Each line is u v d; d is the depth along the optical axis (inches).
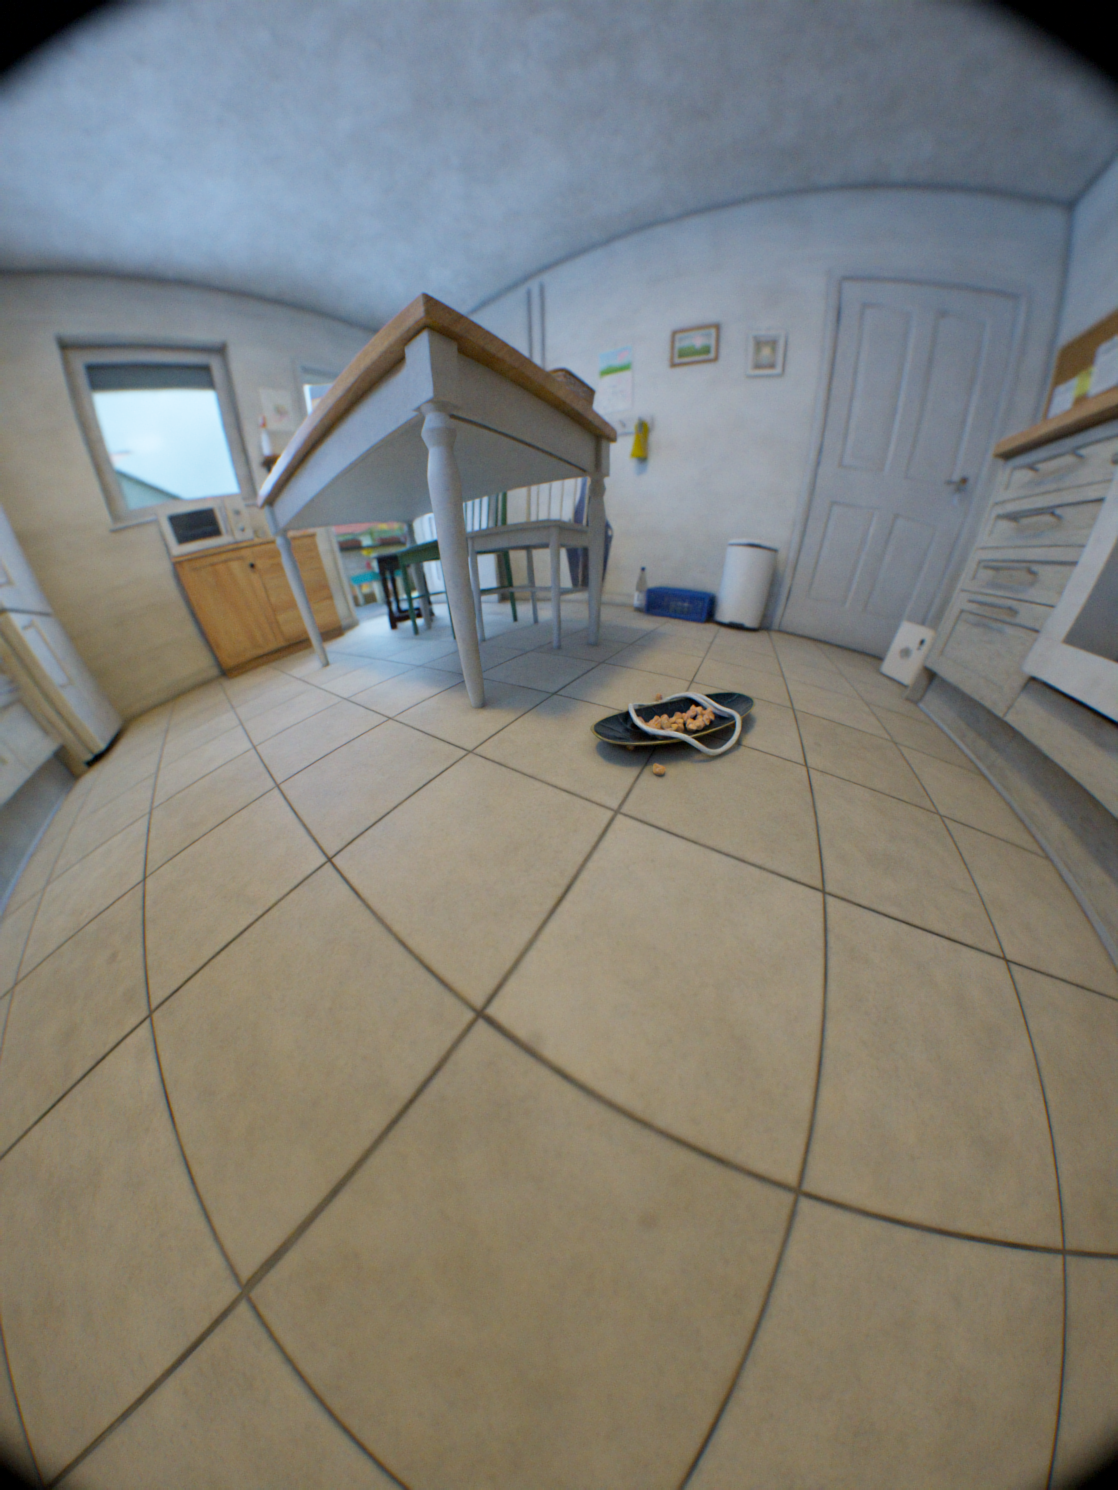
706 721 22.24
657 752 20.52
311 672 43.25
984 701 16.40
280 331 26.25
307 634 62.29
